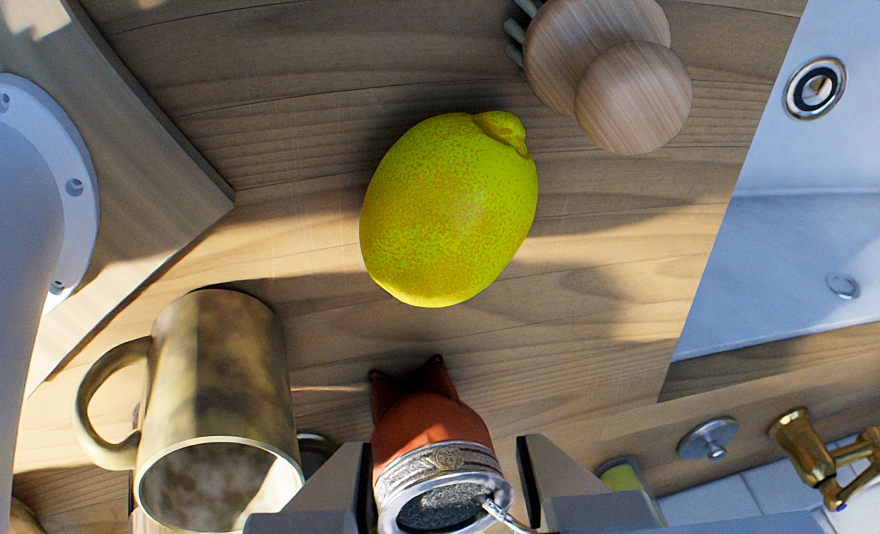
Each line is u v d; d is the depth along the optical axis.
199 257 0.231
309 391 0.335
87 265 0.177
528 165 0.252
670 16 0.273
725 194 0.392
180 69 0.168
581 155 0.315
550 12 0.212
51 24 0.107
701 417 0.614
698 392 0.576
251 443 0.217
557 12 0.212
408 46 0.221
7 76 0.100
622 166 0.335
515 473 0.528
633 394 0.523
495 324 0.380
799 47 0.635
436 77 0.240
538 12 0.217
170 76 0.167
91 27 0.126
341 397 0.354
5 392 0.106
